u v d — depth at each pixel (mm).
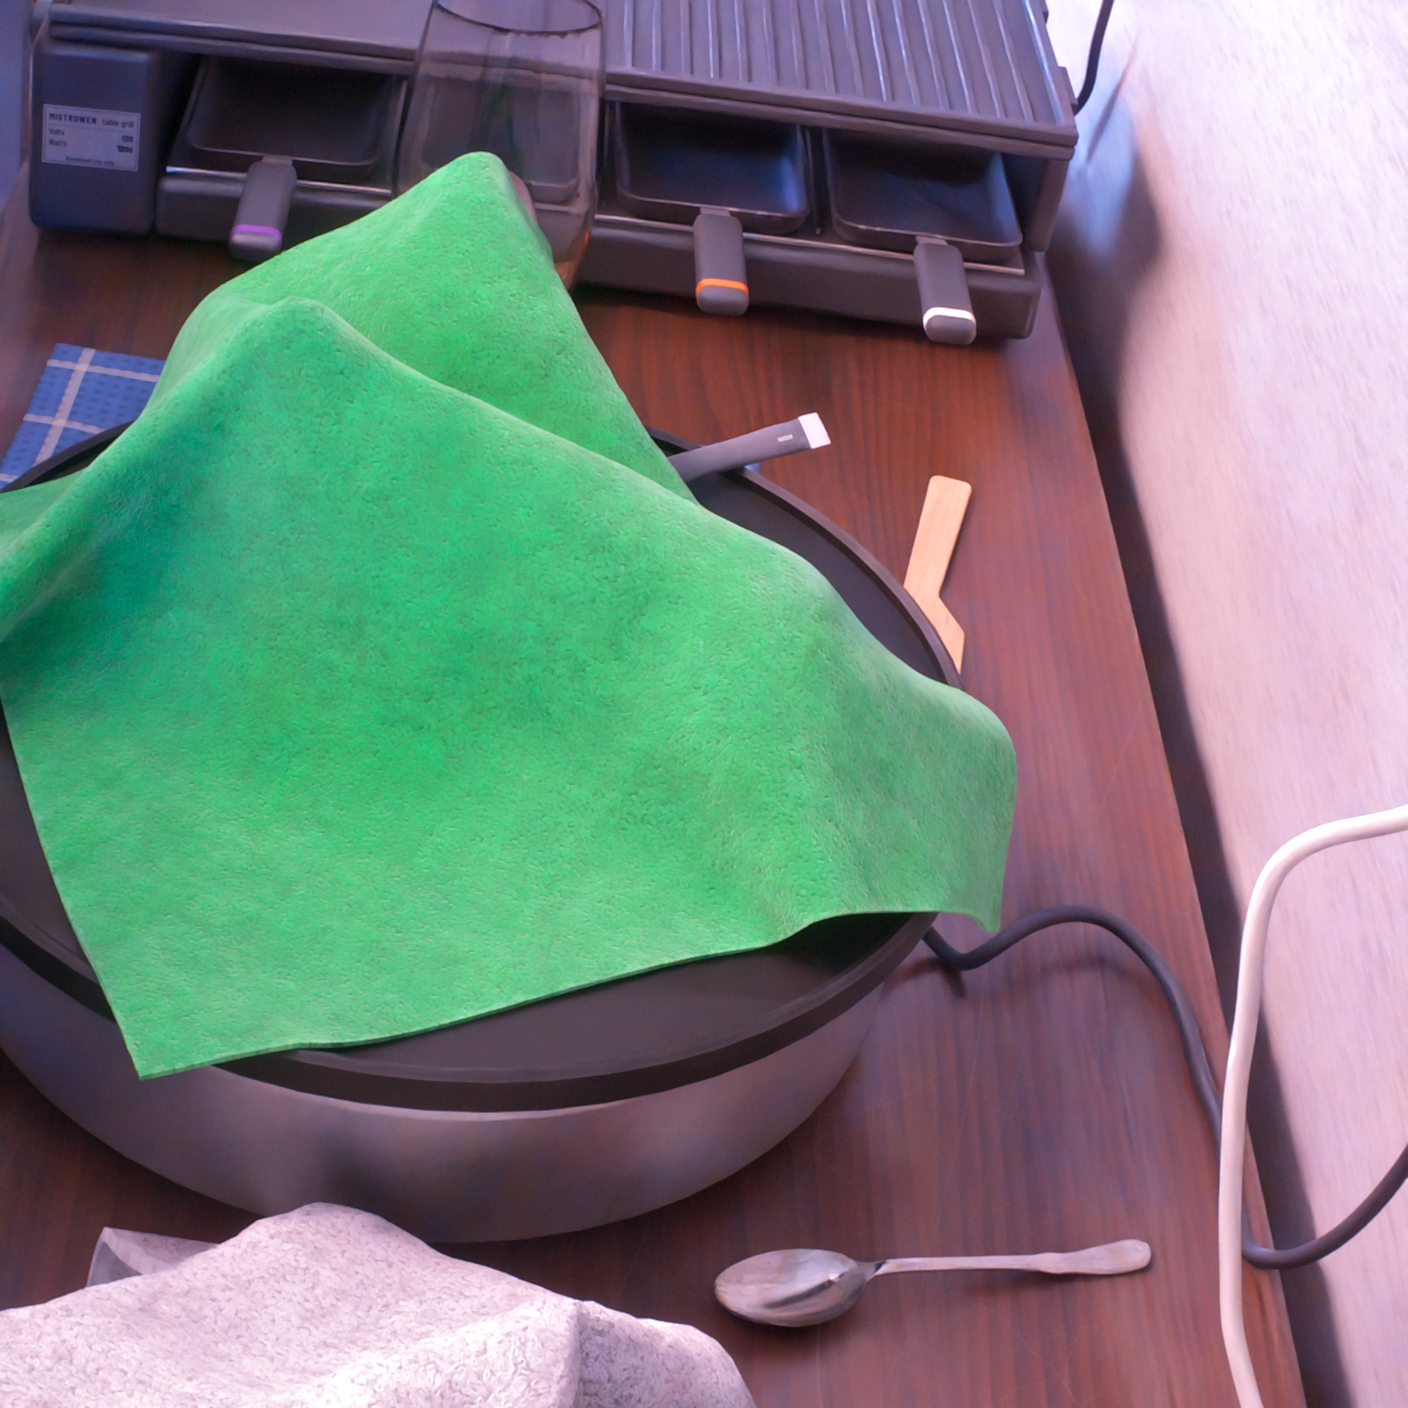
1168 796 976
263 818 749
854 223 1162
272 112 1188
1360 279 927
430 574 757
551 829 754
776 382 1158
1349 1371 821
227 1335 619
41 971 700
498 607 758
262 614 767
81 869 721
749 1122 766
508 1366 567
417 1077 680
